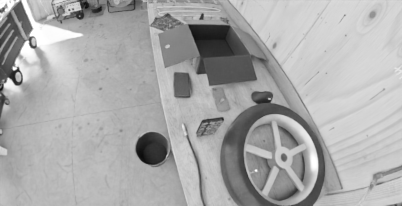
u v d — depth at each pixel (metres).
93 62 1.824
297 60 0.811
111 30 2.218
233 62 0.813
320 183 0.552
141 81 1.829
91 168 1.205
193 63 0.881
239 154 0.565
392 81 0.339
